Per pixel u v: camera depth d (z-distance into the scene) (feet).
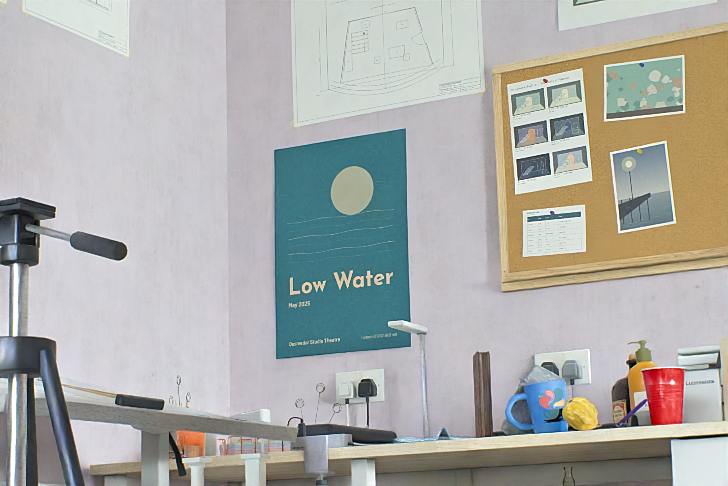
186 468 12.323
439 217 13.973
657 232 12.930
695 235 12.770
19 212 6.910
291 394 14.426
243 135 15.141
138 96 14.067
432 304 13.871
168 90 14.479
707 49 12.969
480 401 11.364
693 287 12.751
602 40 13.480
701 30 12.999
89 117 13.425
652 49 13.203
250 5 15.343
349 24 14.735
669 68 13.100
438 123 14.127
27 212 6.914
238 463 12.096
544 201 13.463
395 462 12.261
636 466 12.515
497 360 13.486
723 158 12.758
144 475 11.649
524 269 13.454
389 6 14.556
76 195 13.150
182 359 14.170
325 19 14.879
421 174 14.130
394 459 11.916
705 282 12.709
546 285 13.311
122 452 13.272
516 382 13.369
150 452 11.655
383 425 13.918
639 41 13.250
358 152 14.468
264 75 15.132
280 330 14.580
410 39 14.394
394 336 13.994
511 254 13.535
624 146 13.188
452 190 13.953
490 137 13.853
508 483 13.019
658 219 12.941
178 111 14.577
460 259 13.808
